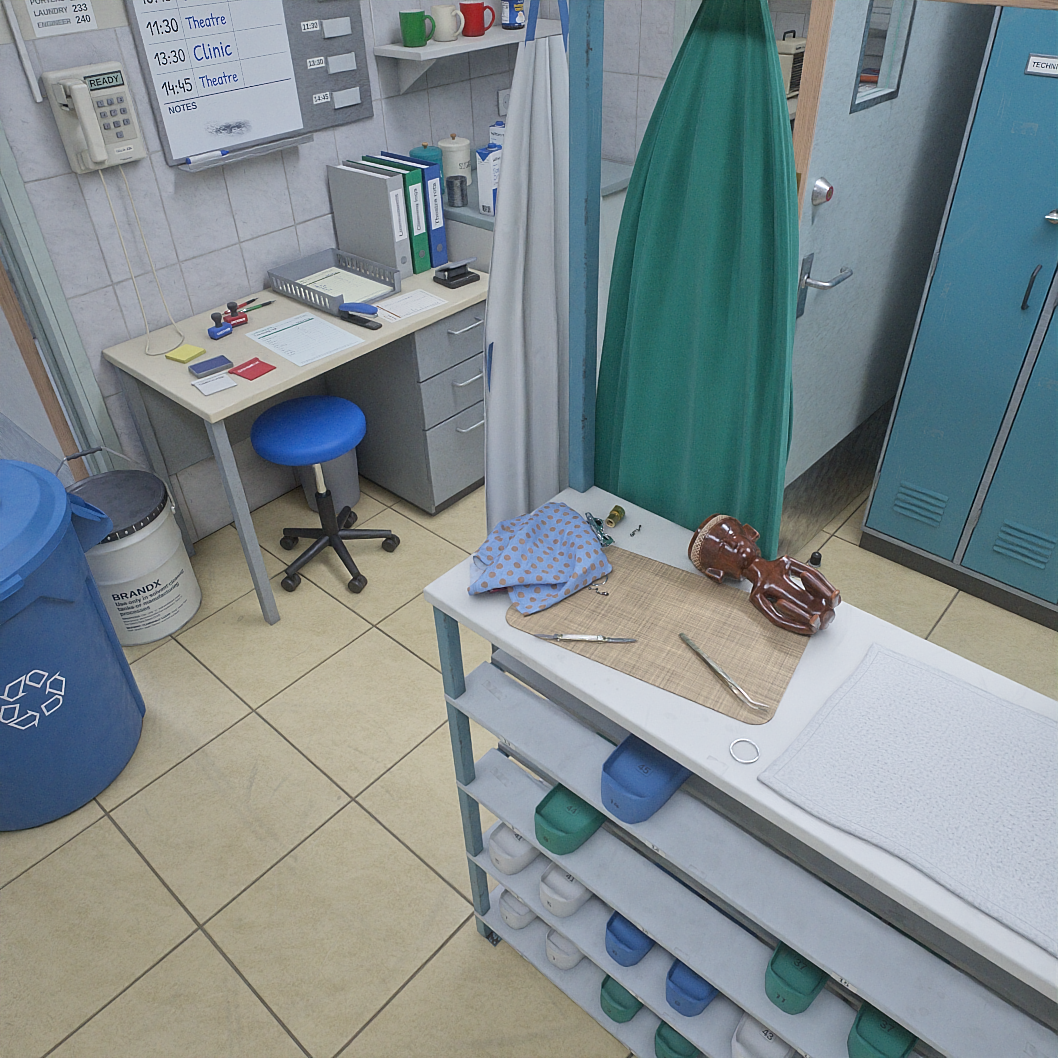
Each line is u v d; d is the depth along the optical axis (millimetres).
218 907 1802
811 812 848
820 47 1583
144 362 2247
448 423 2714
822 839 828
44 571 1694
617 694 983
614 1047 1565
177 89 2180
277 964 1702
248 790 2038
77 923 1776
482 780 1412
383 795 2019
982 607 2478
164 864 1884
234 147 2362
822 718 940
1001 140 1887
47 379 2389
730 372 1082
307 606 2555
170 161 2243
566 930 1426
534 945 1624
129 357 2274
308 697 2268
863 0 1605
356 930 1756
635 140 3036
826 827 838
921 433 2361
